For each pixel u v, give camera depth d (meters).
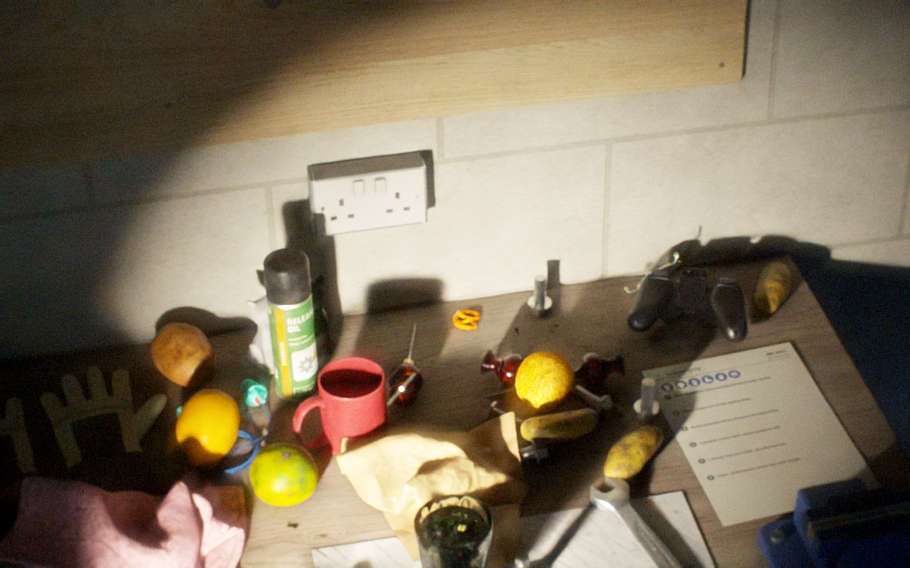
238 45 2.045
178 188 2.162
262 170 2.171
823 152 2.330
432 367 2.239
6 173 2.082
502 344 2.273
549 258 2.344
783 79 2.245
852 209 2.400
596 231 2.333
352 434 2.073
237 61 2.057
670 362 2.235
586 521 2.002
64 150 2.080
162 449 2.120
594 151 2.255
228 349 2.277
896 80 2.281
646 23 2.138
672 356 2.245
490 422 2.114
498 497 2.022
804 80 2.252
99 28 1.993
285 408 2.179
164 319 2.277
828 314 2.509
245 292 2.278
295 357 2.144
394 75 2.113
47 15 1.968
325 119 2.130
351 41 2.073
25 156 2.074
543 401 2.141
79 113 2.054
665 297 2.266
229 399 2.089
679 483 2.052
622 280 2.380
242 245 2.233
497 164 2.237
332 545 1.982
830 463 2.068
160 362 2.194
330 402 2.053
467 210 2.271
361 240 2.265
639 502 2.025
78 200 2.142
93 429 2.112
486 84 2.146
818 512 1.828
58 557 1.817
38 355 2.271
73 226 2.163
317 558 1.963
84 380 2.230
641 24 2.138
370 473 2.018
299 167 2.180
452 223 2.278
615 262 2.371
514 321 2.312
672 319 2.266
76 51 2.004
